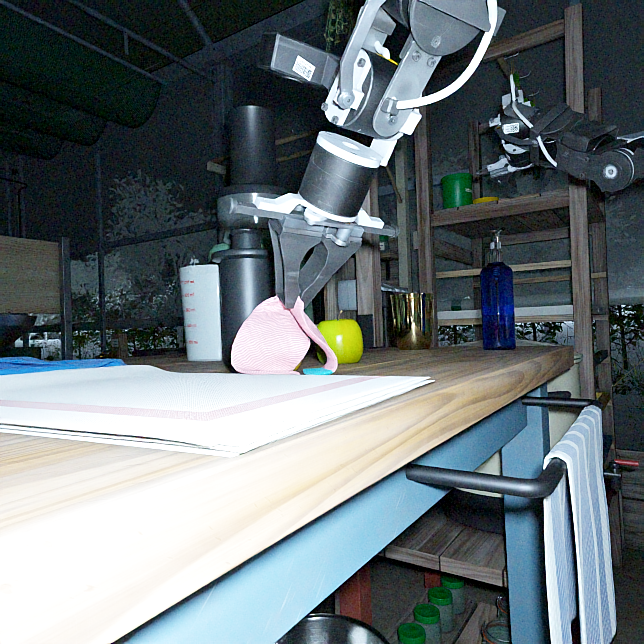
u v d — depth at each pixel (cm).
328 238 45.1
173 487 14.8
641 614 161.2
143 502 13.9
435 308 168.2
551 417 111.4
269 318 49.3
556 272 672.6
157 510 14.3
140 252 1019.7
